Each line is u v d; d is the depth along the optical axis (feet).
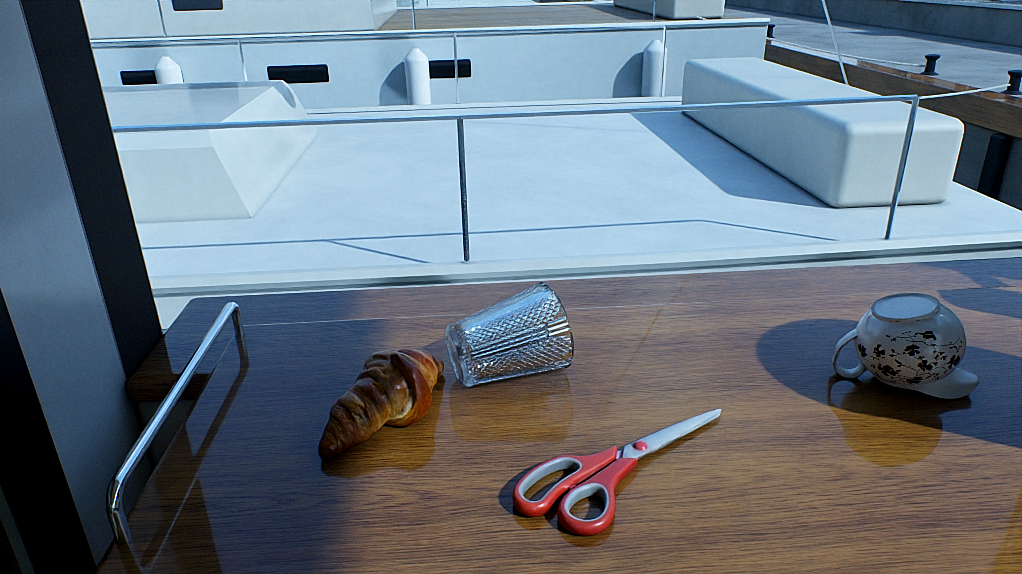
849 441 1.935
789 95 13.058
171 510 1.754
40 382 2.201
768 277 3.421
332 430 1.911
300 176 13.923
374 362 2.046
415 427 2.043
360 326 2.626
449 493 1.785
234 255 10.151
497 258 9.801
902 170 9.319
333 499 1.775
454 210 11.760
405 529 1.675
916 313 2.059
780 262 9.734
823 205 11.522
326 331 2.597
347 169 14.317
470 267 9.296
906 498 1.728
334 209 11.969
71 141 2.445
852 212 11.175
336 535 1.662
